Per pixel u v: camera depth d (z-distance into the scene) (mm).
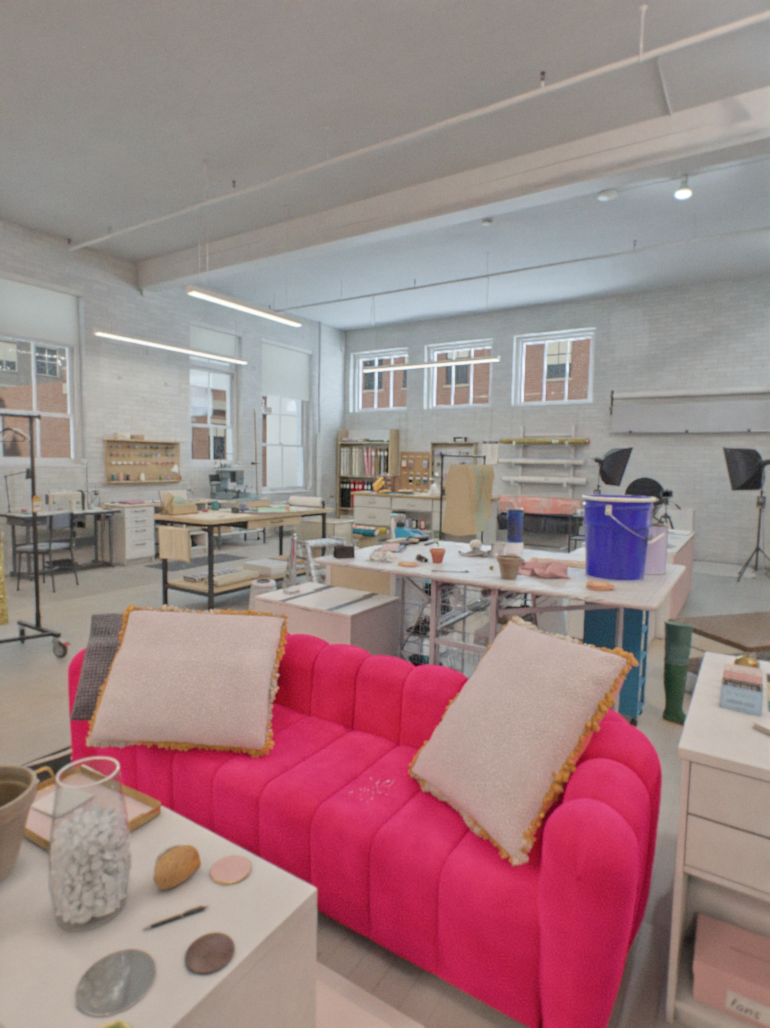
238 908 1327
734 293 8514
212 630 2279
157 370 8590
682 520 8242
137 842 1547
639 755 1632
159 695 2094
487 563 2964
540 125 4699
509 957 1444
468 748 1763
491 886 1492
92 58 3995
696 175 5467
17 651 4296
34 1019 1058
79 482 7705
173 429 8886
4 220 6766
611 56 3890
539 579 2580
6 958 1185
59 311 7399
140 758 2248
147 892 1371
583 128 4731
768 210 6189
